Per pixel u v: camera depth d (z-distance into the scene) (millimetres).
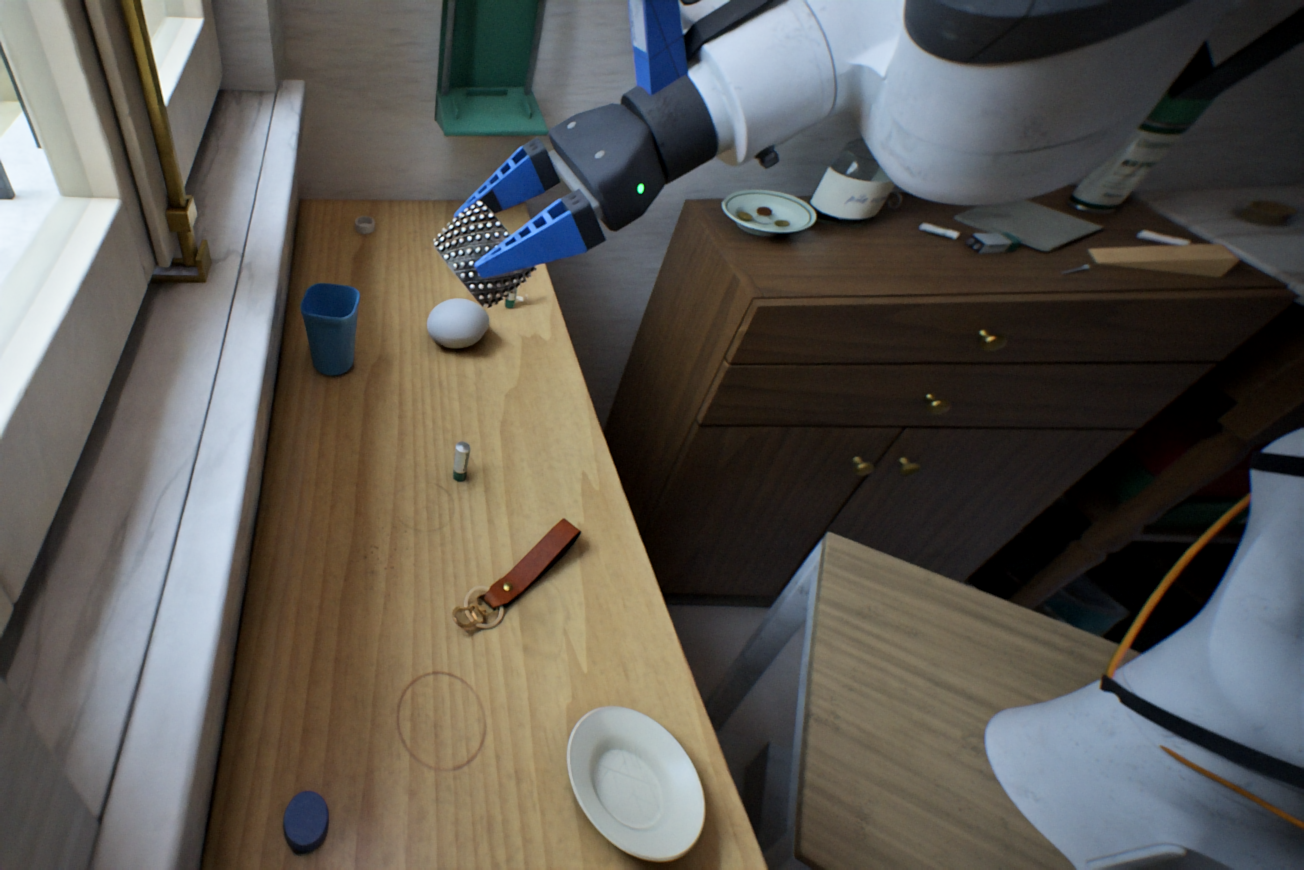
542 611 635
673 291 1224
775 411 1121
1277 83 1137
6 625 376
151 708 346
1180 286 1011
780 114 418
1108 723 647
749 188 1195
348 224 1115
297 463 752
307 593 642
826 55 403
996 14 302
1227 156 1207
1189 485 1194
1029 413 1135
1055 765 686
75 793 290
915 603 850
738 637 1509
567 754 531
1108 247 1078
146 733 338
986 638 825
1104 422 1151
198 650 366
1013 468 1221
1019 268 1041
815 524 1324
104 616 379
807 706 766
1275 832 597
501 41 1019
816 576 897
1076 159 367
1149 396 1116
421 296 979
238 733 558
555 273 1293
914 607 846
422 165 1141
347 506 712
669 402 1239
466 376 859
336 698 577
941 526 1328
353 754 549
